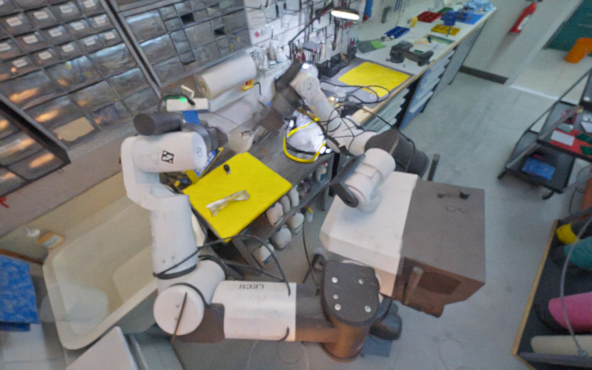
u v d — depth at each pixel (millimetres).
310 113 1450
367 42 1953
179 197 365
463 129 2606
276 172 1178
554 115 1928
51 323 854
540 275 1576
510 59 2930
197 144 372
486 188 2089
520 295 1538
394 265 385
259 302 355
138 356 1101
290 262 1764
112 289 1149
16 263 793
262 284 394
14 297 697
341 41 1618
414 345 1402
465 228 387
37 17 562
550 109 1996
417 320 1482
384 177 401
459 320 1469
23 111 634
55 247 991
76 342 765
